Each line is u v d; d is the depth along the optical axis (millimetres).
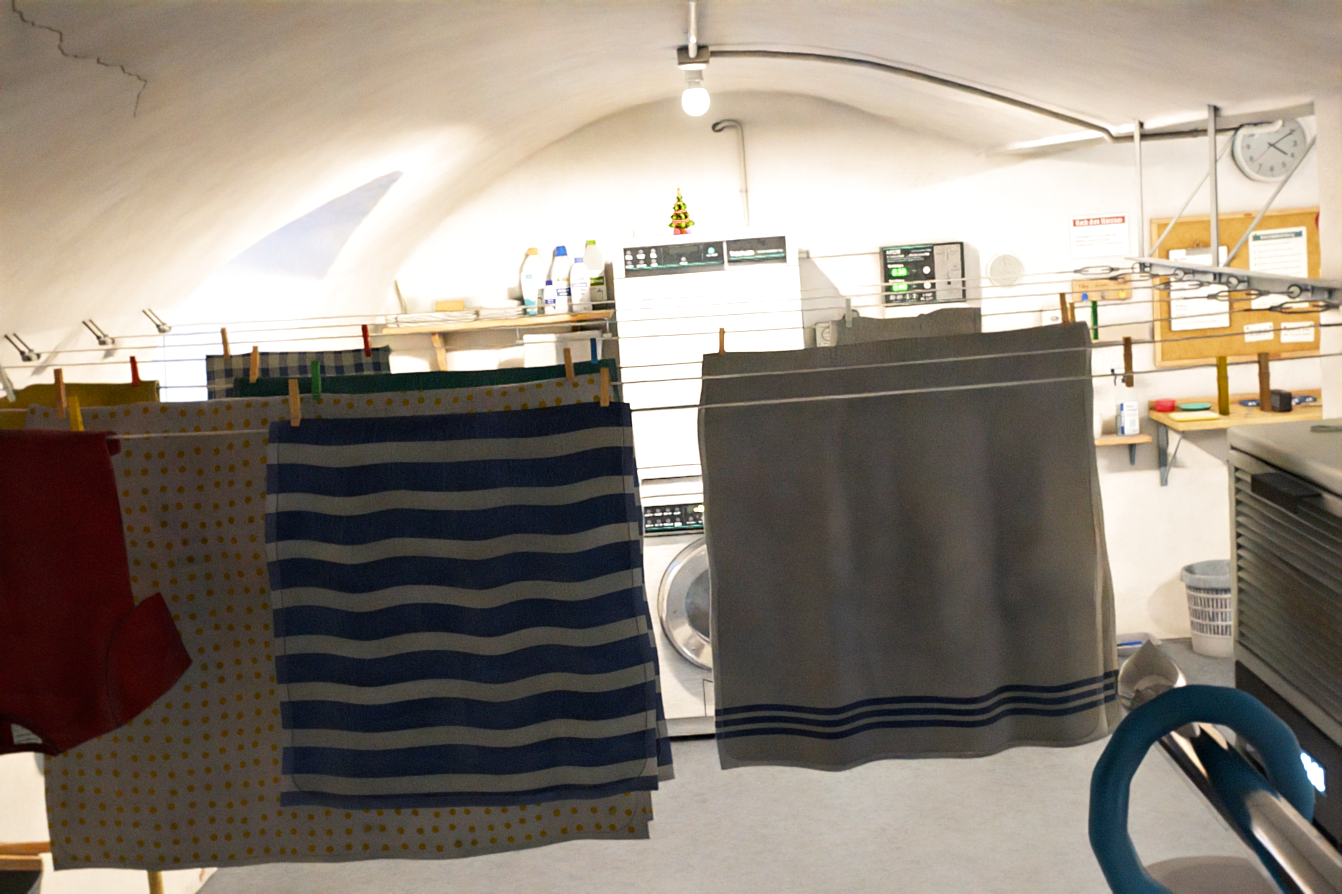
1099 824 333
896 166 6239
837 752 2736
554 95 4924
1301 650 2146
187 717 2437
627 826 2456
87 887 4098
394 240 5837
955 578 2705
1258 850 281
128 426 2375
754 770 5350
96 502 2057
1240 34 2623
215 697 2440
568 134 6227
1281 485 2094
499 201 6282
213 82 2667
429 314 6142
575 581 2051
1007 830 4702
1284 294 3126
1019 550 2720
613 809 2453
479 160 5557
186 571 2399
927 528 2695
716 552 2720
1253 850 283
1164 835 4583
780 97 6206
